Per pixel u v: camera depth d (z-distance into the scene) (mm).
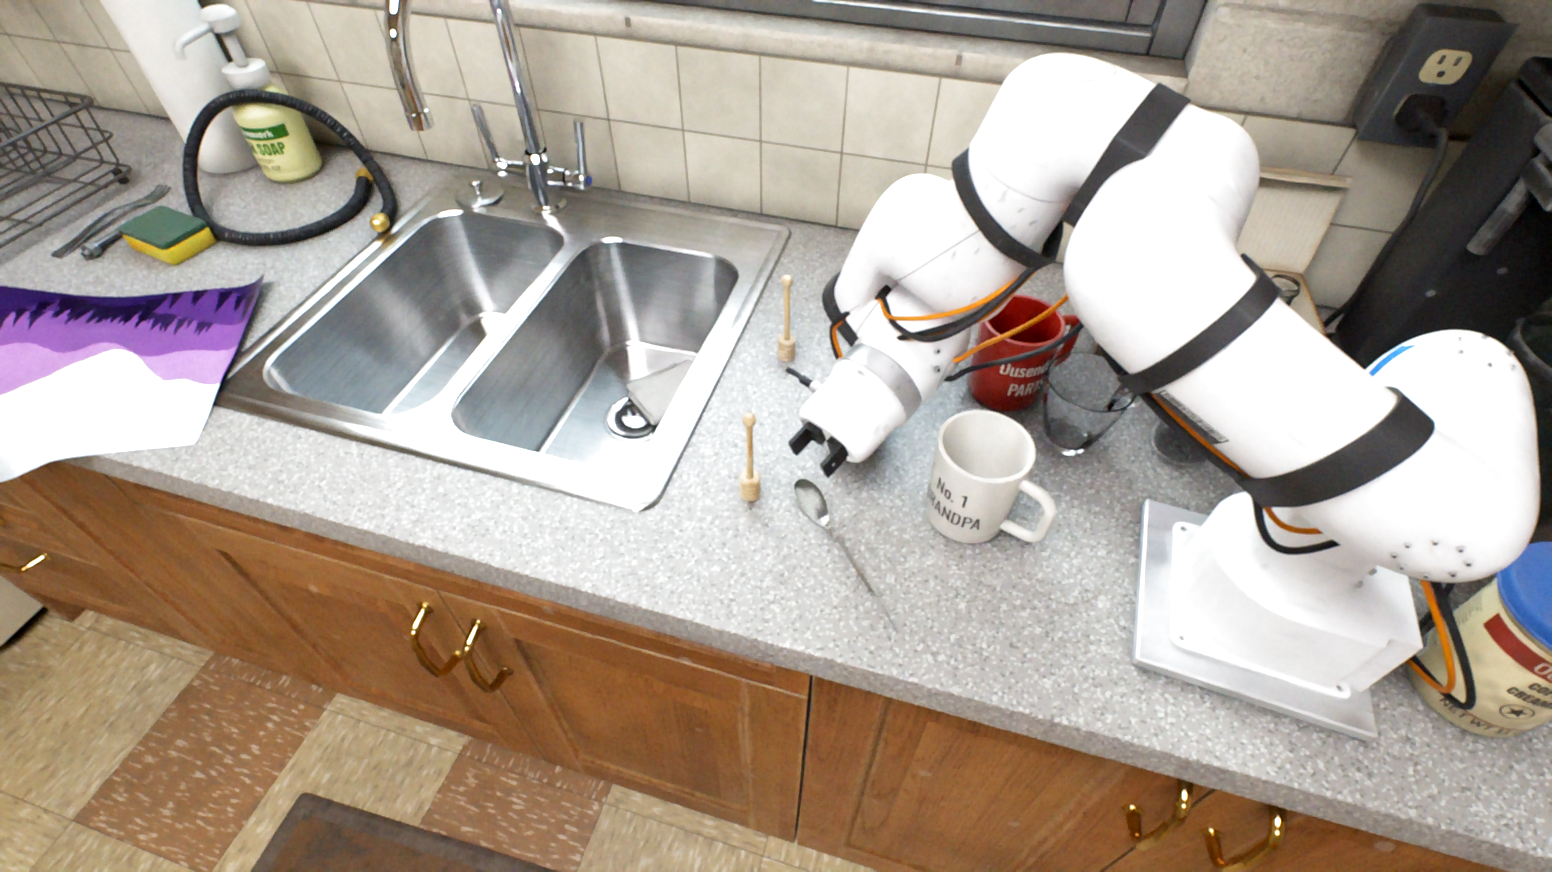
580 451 979
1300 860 715
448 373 1079
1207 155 402
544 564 665
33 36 1207
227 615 1196
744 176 1016
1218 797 669
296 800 1373
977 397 801
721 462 746
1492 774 545
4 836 1332
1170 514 688
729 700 839
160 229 970
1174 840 763
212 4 1064
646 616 648
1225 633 581
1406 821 528
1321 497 375
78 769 1410
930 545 680
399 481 729
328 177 1123
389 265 992
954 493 637
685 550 676
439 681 1120
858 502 713
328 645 1155
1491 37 656
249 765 1416
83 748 1436
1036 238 505
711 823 1350
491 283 1132
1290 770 547
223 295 927
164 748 1437
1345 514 378
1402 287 707
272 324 890
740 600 641
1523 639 501
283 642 1215
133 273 959
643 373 1080
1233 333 356
